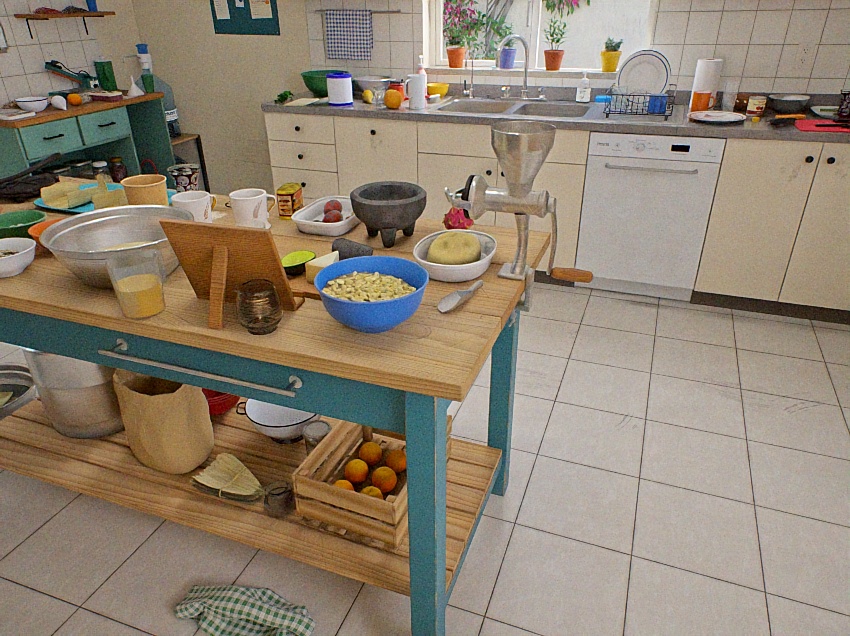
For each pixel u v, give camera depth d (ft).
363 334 4.035
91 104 12.087
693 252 10.242
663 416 8.069
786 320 10.291
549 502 6.758
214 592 5.531
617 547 6.217
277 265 4.038
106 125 12.154
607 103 10.466
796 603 5.662
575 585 5.833
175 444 6.029
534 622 5.504
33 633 5.509
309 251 4.880
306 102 11.868
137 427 6.056
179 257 4.258
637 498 6.798
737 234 9.900
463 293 4.438
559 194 10.618
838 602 5.673
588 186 10.371
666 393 8.517
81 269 4.501
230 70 14.028
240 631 5.431
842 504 6.708
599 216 10.525
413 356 3.787
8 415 7.649
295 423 6.315
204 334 4.067
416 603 4.702
